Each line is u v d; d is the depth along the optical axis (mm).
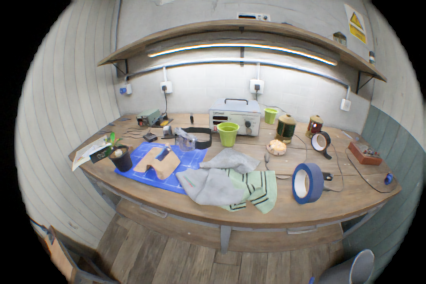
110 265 446
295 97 753
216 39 525
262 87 738
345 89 601
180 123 795
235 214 301
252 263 700
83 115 627
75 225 400
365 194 255
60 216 266
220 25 415
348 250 447
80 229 439
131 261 585
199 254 782
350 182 330
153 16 537
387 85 274
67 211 368
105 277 252
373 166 366
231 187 357
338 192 309
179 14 539
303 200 276
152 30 611
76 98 513
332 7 250
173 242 853
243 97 829
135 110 1021
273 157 499
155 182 383
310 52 452
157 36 452
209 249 827
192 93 869
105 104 861
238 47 650
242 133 633
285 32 399
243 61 691
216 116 607
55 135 349
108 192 930
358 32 265
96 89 708
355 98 600
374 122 530
